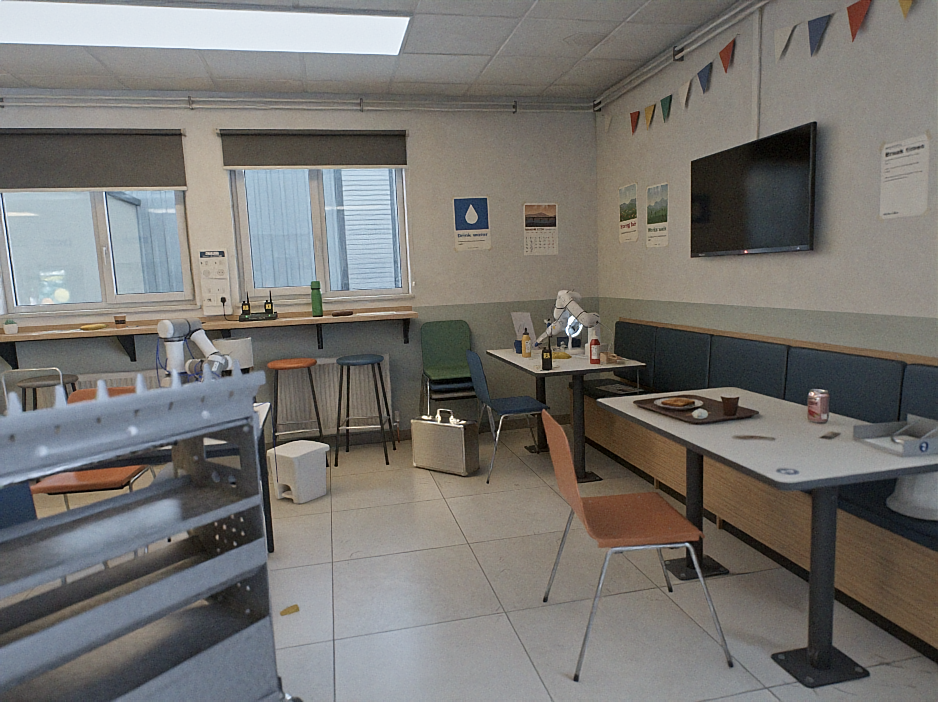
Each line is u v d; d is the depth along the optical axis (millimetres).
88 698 1495
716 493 3097
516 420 5286
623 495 2422
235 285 4689
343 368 4835
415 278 4974
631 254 4705
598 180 5173
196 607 1895
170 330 2546
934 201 2351
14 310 4503
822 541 1967
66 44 3482
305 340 4846
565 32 3676
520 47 3890
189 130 4499
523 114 5007
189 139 4506
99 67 3916
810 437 2062
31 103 4217
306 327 4837
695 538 2059
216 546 1898
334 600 2607
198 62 3905
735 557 2830
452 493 3818
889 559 2136
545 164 5094
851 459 1820
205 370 1499
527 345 4241
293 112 4635
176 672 1553
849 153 2711
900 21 2434
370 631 2367
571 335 4328
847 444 1967
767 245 3134
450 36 3660
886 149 2533
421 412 4987
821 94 2838
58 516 1639
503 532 3213
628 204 4694
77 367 4522
